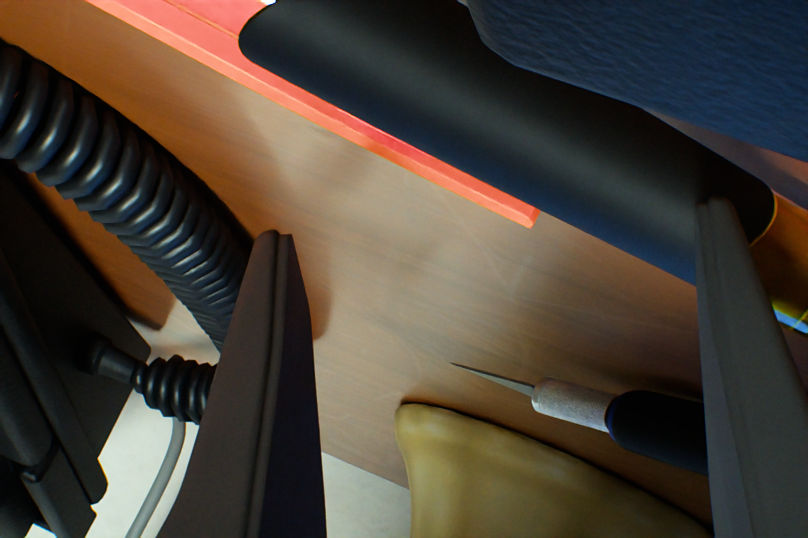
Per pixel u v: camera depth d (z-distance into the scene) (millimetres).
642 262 244
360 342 384
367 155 255
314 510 171
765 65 112
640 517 396
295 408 163
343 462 600
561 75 126
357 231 297
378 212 280
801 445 146
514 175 181
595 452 381
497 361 341
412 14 179
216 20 183
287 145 268
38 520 504
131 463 616
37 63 284
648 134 181
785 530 141
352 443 533
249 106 258
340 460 601
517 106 179
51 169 287
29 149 284
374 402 448
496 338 324
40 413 432
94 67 275
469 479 406
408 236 286
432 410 411
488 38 127
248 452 152
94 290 449
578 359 311
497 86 179
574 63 124
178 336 491
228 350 159
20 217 386
